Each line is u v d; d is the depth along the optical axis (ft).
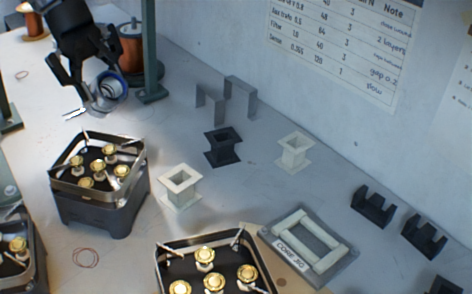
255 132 2.484
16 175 2.044
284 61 2.456
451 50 1.591
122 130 2.412
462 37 1.525
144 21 2.354
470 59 1.531
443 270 1.756
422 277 1.725
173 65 3.074
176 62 3.115
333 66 2.161
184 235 1.846
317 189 2.139
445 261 1.798
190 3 2.994
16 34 3.474
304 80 2.386
